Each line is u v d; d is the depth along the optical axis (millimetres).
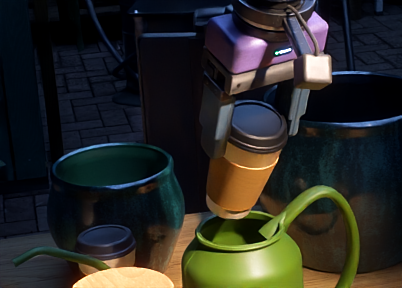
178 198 1270
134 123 4461
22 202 3760
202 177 2513
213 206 1031
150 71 2455
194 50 2407
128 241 1151
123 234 1163
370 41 5392
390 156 1199
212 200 1026
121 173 1360
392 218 1218
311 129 1202
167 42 2424
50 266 1342
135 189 1218
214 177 1010
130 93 4720
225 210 1025
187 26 2509
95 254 1138
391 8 5986
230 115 948
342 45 5353
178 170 2530
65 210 1237
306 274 1279
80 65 5328
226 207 1020
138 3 2595
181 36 2414
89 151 1335
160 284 725
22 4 3590
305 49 862
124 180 1366
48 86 3982
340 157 1196
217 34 906
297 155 1217
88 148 1333
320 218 1220
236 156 979
